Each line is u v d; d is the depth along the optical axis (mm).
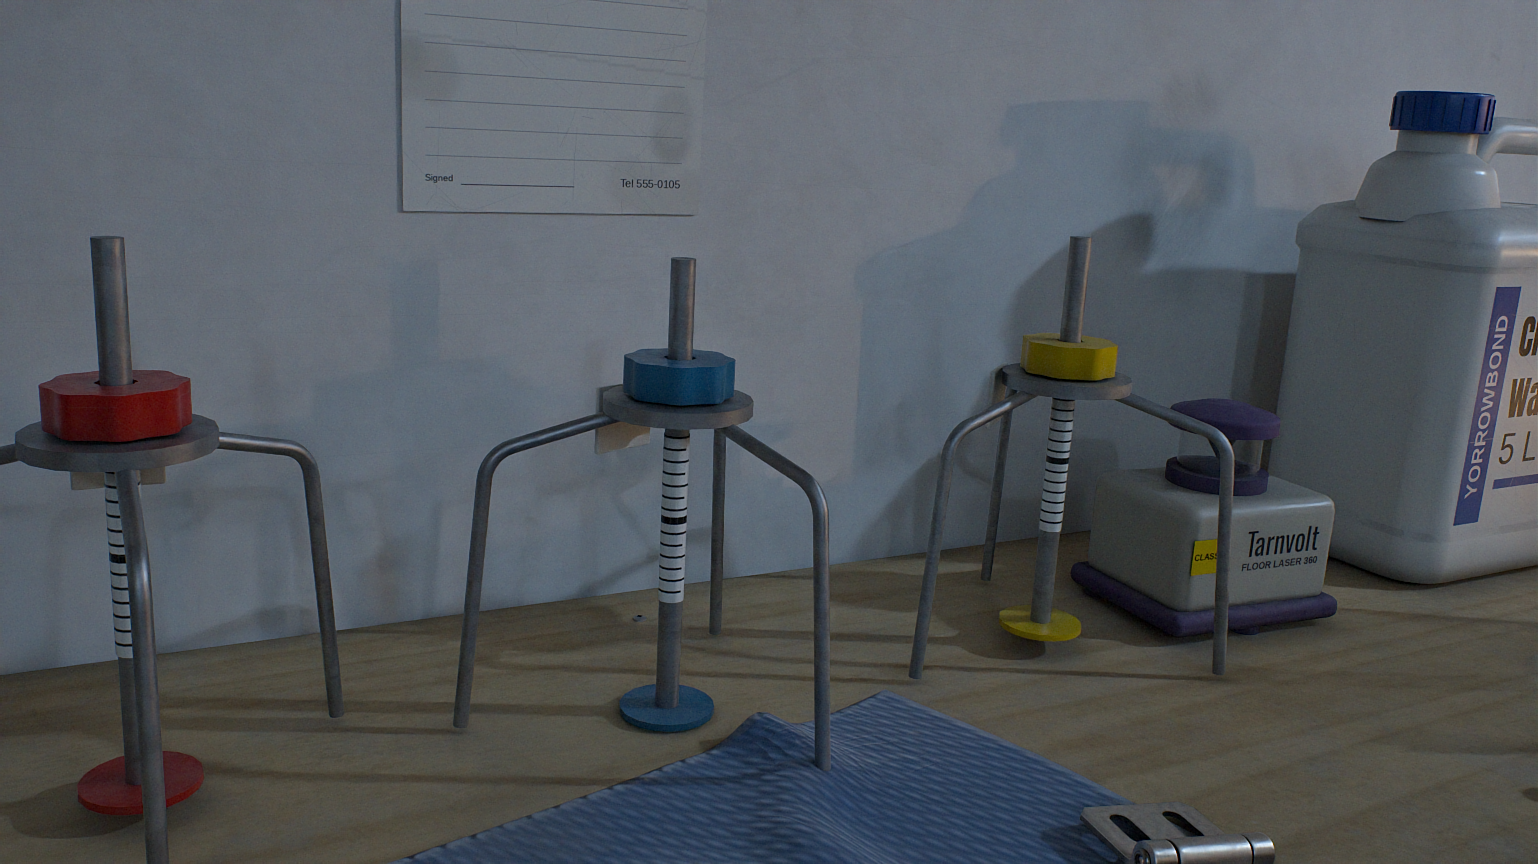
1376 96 882
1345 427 784
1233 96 821
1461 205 736
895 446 759
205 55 544
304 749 506
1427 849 478
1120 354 826
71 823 447
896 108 707
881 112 703
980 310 765
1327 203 884
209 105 549
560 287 640
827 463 739
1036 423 806
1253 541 663
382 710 542
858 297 723
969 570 751
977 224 750
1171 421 601
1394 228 747
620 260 652
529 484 656
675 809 476
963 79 723
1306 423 809
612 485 678
